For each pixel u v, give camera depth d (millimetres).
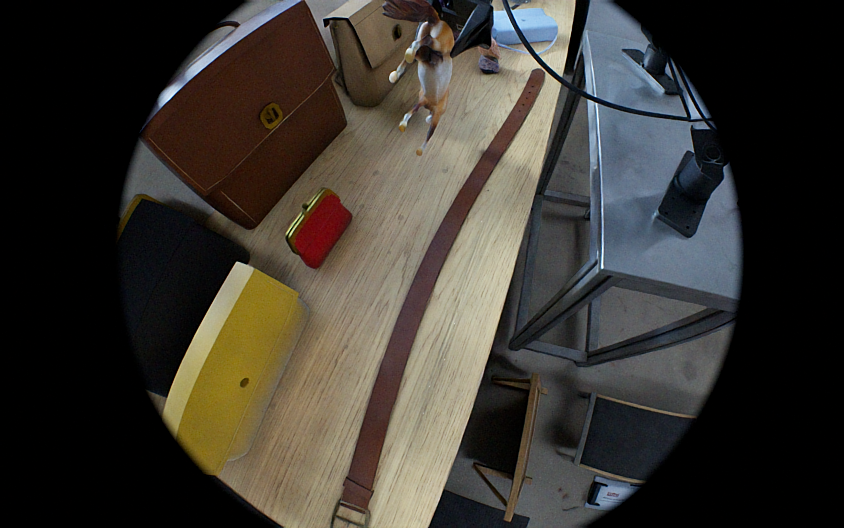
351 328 388
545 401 1045
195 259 364
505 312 1224
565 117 931
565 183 1507
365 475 300
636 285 388
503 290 390
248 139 399
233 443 276
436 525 879
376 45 514
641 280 367
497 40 677
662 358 1052
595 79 569
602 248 387
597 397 879
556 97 571
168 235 333
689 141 464
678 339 526
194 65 313
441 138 543
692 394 960
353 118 604
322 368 367
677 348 1059
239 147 391
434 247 429
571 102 875
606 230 398
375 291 410
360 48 500
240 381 282
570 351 993
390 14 275
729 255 354
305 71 435
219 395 260
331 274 431
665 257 368
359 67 530
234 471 310
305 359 374
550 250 1335
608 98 535
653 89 543
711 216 388
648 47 524
